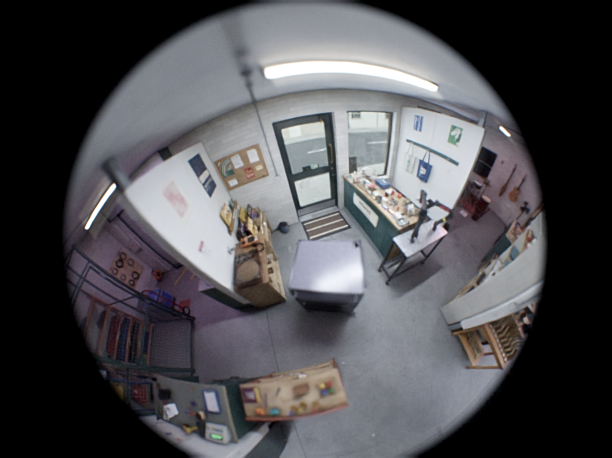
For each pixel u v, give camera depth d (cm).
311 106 160.7
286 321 195.5
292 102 151.0
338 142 215.0
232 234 207.8
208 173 167.2
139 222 59.2
